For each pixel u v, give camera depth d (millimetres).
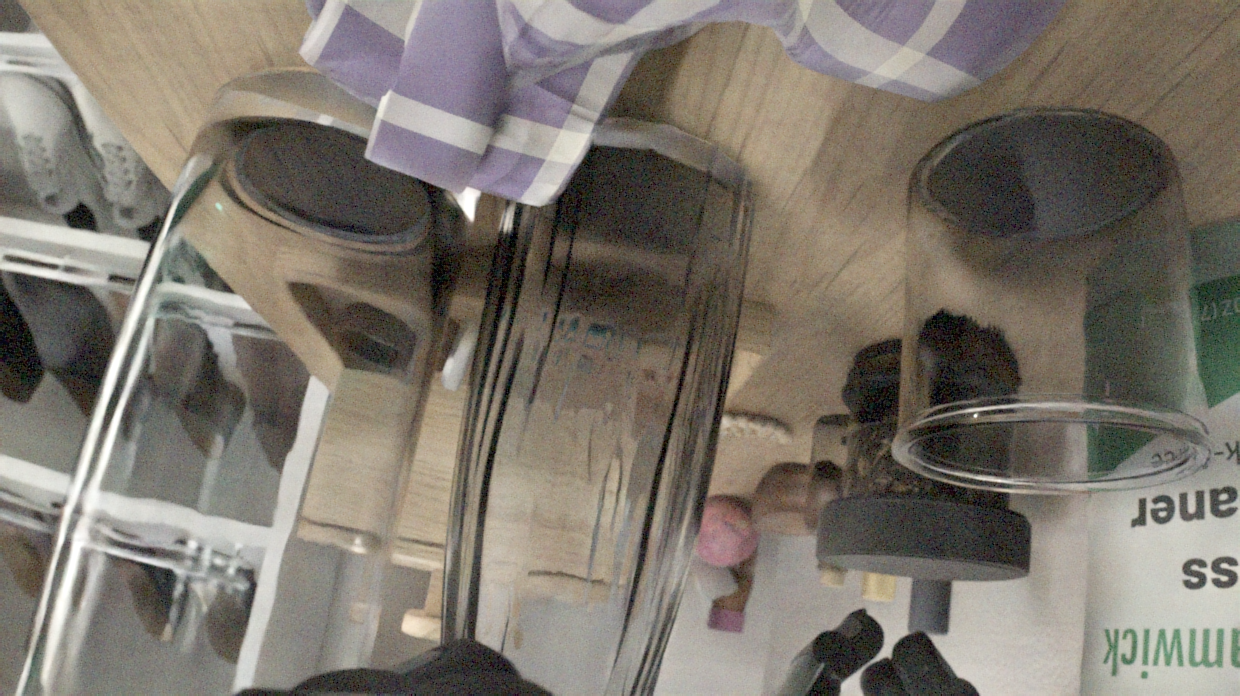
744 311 334
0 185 1033
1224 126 174
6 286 724
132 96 256
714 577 791
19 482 624
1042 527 424
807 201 254
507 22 119
